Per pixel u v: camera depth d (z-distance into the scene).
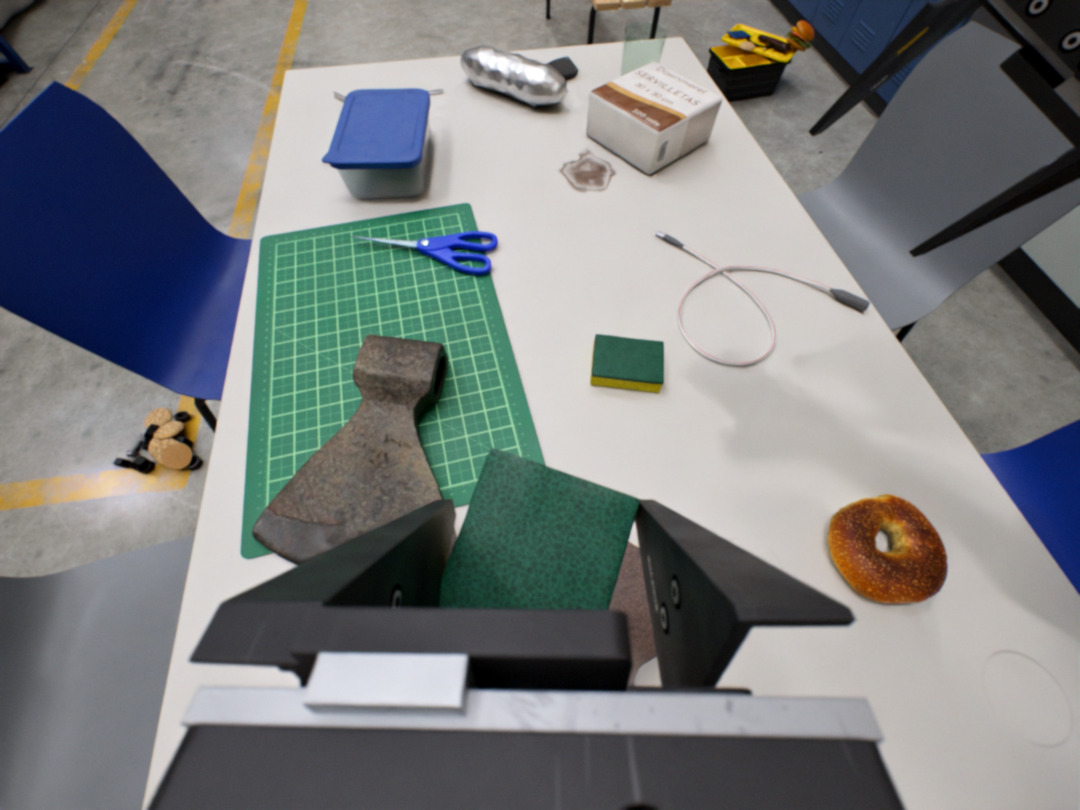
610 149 0.732
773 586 0.083
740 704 0.065
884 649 0.385
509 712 0.065
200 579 0.412
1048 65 0.209
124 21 2.581
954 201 0.917
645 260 0.614
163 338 0.864
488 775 0.060
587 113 0.793
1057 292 1.477
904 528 0.415
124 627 0.661
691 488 0.455
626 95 0.688
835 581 0.412
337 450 0.453
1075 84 0.197
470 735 0.063
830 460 0.470
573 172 0.708
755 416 0.496
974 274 0.906
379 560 0.103
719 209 0.667
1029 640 0.389
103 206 0.784
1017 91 0.802
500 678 0.073
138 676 0.632
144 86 2.239
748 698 0.065
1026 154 0.807
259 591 0.084
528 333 0.552
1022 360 1.430
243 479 0.459
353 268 0.602
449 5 2.701
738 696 0.066
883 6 1.980
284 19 2.606
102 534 1.157
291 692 0.068
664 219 0.656
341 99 0.792
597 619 0.070
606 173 0.709
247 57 2.385
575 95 0.822
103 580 0.687
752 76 2.091
